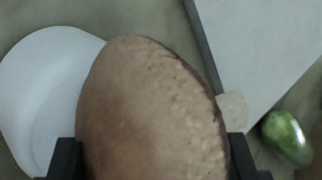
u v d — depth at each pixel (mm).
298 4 285
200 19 232
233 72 272
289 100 363
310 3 294
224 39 252
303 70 329
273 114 322
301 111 387
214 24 241
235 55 266
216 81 275
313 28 311
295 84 357
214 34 244
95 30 208
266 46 282
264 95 308
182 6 237
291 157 347
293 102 369
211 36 244
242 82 283
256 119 316
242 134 141
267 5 264
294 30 296
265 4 262
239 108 156
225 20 245
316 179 418
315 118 415
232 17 248
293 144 331
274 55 293
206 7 231
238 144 136
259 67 288
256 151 366
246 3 250
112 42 136
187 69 122
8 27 179
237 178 123
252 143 355
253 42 271
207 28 239
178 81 119
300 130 333
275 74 305
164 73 120
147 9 222
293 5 282
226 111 153
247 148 134
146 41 128
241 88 286
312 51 325
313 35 316
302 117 395
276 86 314
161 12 229
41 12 185
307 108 393
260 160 379
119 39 134
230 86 277
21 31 183
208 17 235
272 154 389
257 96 303
